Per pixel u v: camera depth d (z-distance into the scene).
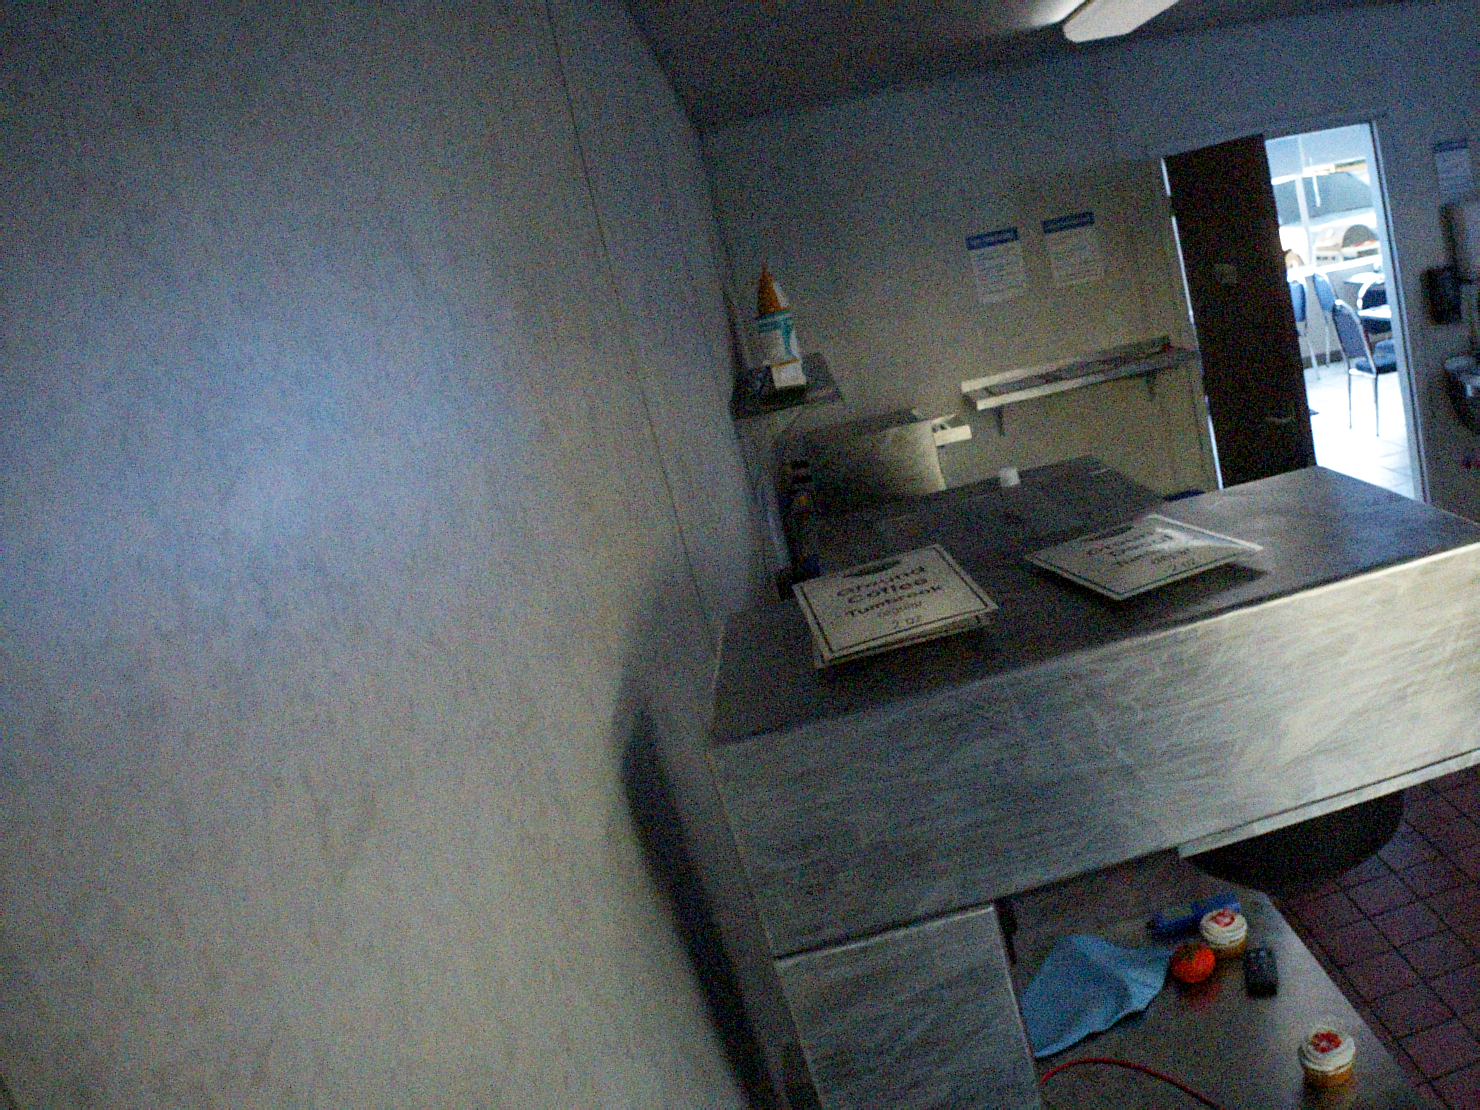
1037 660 0.693
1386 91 4.987
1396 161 5.064
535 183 0.969
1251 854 0.817
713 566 1.647
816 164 4.665
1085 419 5.083
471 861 0.469
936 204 4.780
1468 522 0.757
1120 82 4.793
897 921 0.713
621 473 1.082
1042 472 2.427
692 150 3.874
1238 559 0.788
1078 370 4.844
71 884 0.219
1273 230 4.022
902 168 4.726
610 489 1.007
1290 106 4.932
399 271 0.557
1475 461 5.368
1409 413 5.438
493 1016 0.442
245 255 0.382
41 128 0.260
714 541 1.740
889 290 4.825
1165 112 4.851
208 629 0.308
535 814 0.573
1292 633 0.715
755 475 3.147
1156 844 0.731
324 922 0.331
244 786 0.307
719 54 3.159
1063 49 4.636
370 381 0.487
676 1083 0.689
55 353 0.256
